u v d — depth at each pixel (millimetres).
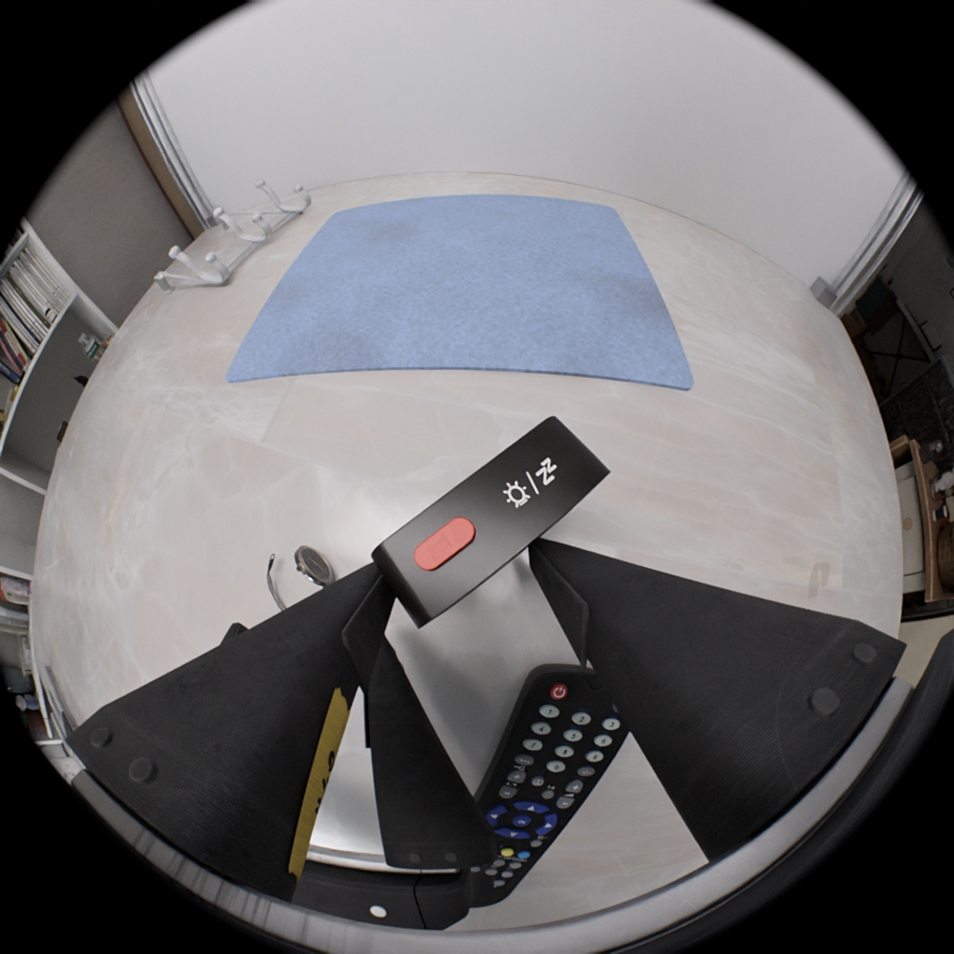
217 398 216
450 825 58
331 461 189
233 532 173
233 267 293
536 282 236
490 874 73
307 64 132
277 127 249
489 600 158
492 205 299
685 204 298
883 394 1113
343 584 81
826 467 172
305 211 355
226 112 169
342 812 105
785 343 223
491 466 98
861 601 123
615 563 75
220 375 226
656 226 295
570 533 168
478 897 62
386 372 211
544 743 110
